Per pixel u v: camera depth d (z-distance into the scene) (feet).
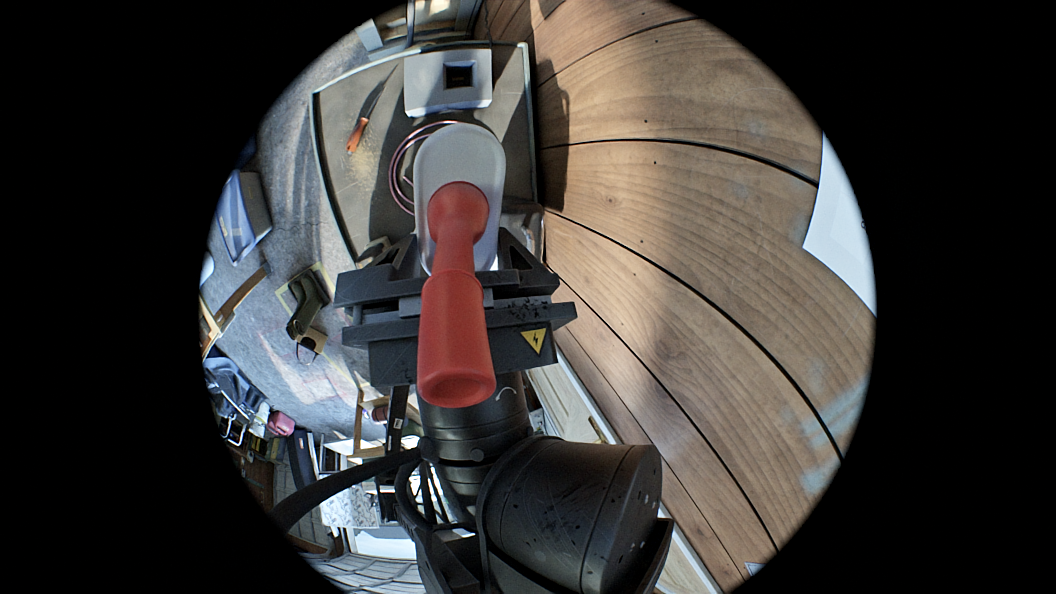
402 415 0.998
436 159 0.249
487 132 0.241
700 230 0.476
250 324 1.697
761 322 0.346
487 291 0.260
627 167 0.635
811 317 0.179
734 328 0.447
